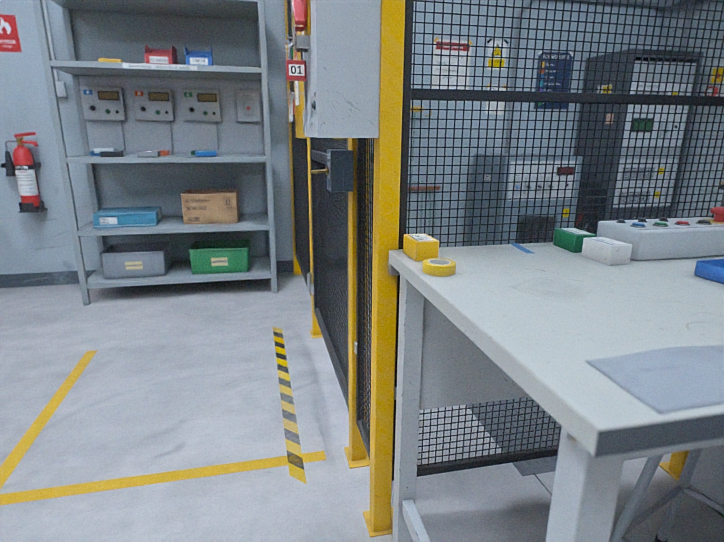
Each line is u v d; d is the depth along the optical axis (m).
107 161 2.810
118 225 2.990
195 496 1.436
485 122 3.748
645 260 0.987
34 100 3.061
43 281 3.367
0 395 1.978
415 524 1.109
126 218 2.990
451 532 1.313
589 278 0.865
